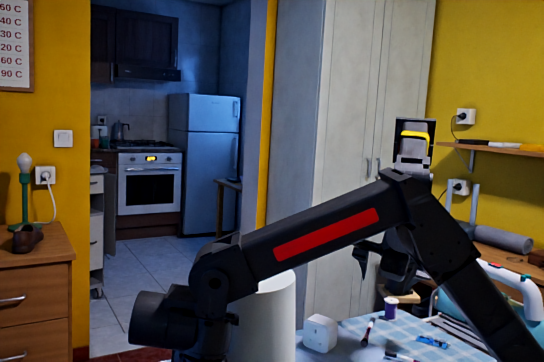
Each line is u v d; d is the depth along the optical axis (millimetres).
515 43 2259
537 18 2165
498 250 2099
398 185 503
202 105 4556
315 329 901
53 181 2167
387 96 2552
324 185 2425
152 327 522
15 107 2090
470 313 536
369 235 520
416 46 2606
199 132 4592
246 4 4652
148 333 522
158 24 4535
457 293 532
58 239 1917
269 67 2697
